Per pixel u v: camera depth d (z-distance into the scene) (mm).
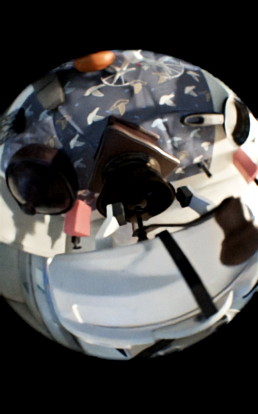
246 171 135
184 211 357
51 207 212
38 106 56
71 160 209
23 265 1027
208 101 66
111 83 71
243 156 135
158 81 63
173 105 110
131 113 135
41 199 172
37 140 128
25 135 96
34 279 537
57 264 51
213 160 229
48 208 209
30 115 62
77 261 52
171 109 120
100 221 507
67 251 509
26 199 150
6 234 158
